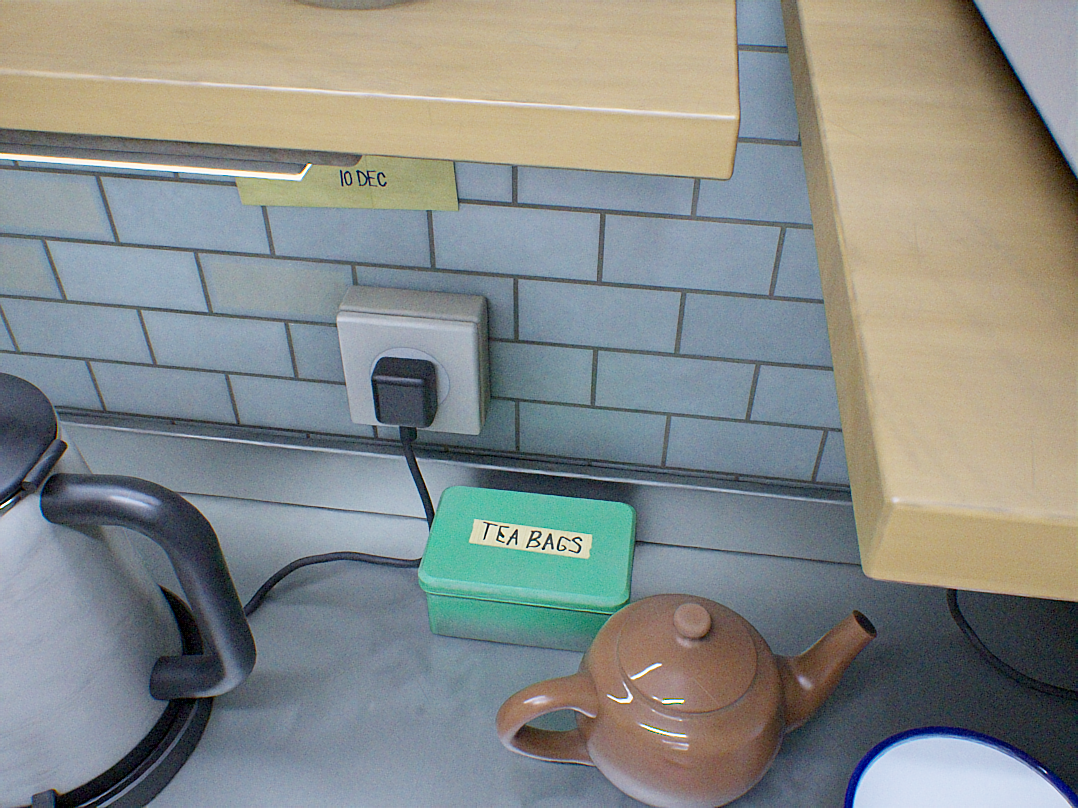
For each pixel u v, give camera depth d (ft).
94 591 1.631
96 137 1.051
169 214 1.966
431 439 2.261
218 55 0.963
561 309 1.983
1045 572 0.528
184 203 1.945
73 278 2.104
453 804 1.827
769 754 1.699
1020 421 0.558
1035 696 2.010
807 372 1.998
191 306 2.108
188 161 1.066
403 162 1.815
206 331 2.147
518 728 1.712
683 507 2.225
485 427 2.215
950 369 0.594
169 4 1.073
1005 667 2.039
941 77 0.933
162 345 2.191
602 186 1.798
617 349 2.027
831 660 1.793
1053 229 0.720
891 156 0.808
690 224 1.822
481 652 2.082
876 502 0.533
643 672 1.668
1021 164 0.798
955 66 0.954
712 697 1.637
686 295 1.921
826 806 1.829
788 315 1.918
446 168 1.811
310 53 0.968
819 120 0.866
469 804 1.827
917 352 0.607
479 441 2.245
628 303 1.951
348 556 2.254
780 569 2.260
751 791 1.850
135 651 1.747
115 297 2.121
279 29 1.017
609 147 0.901
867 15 1.060
